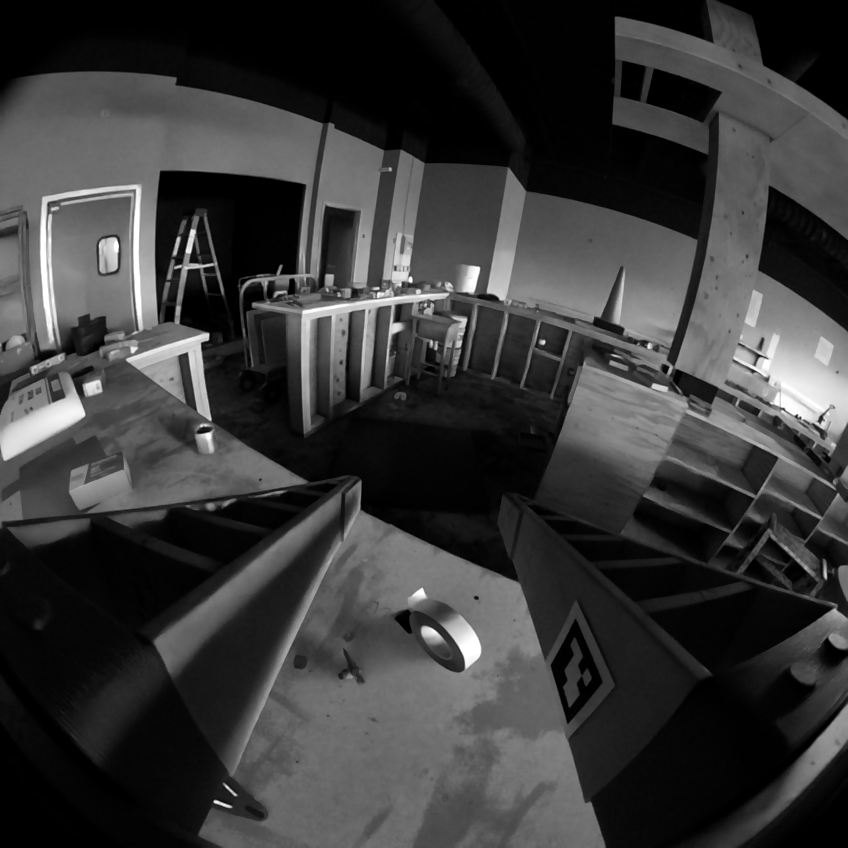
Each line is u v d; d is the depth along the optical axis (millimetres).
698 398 1366
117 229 1642
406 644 335
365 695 271
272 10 922
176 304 2960
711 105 667
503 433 2848
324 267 6002
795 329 3878
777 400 4587
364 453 2267
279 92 2237
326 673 286
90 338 949
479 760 216
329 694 264
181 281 2904
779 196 1769
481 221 5102
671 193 3937
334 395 2736
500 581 434
